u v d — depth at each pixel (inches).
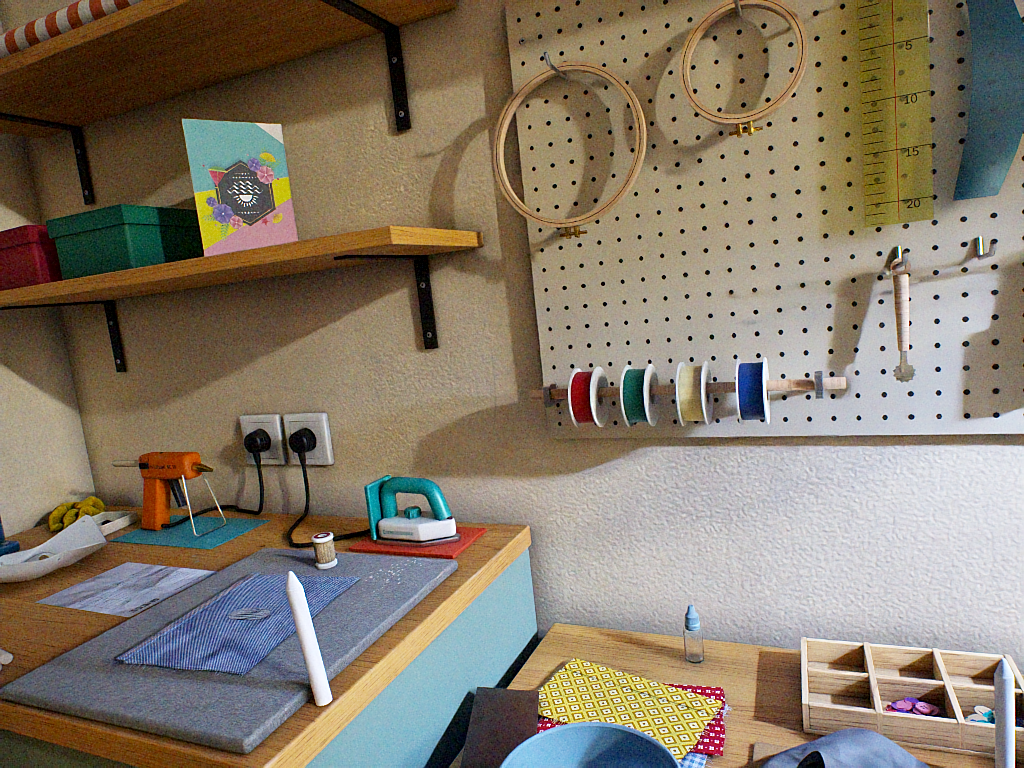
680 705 28.47
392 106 36.89
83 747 22.75
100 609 31.81
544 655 34.05
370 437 41.28
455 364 38.02
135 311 47.75
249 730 20.39
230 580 32.40
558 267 33.87
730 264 30.57
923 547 29.98
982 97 25.89
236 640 26.00
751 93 29.06
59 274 40.28
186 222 39.36
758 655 32.00
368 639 25.42
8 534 47.36
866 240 28.25
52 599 33.70
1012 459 28.07
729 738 26.58
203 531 41.99
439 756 28.00
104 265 37.05
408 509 35.81
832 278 29.00
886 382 28.84
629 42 30.71
